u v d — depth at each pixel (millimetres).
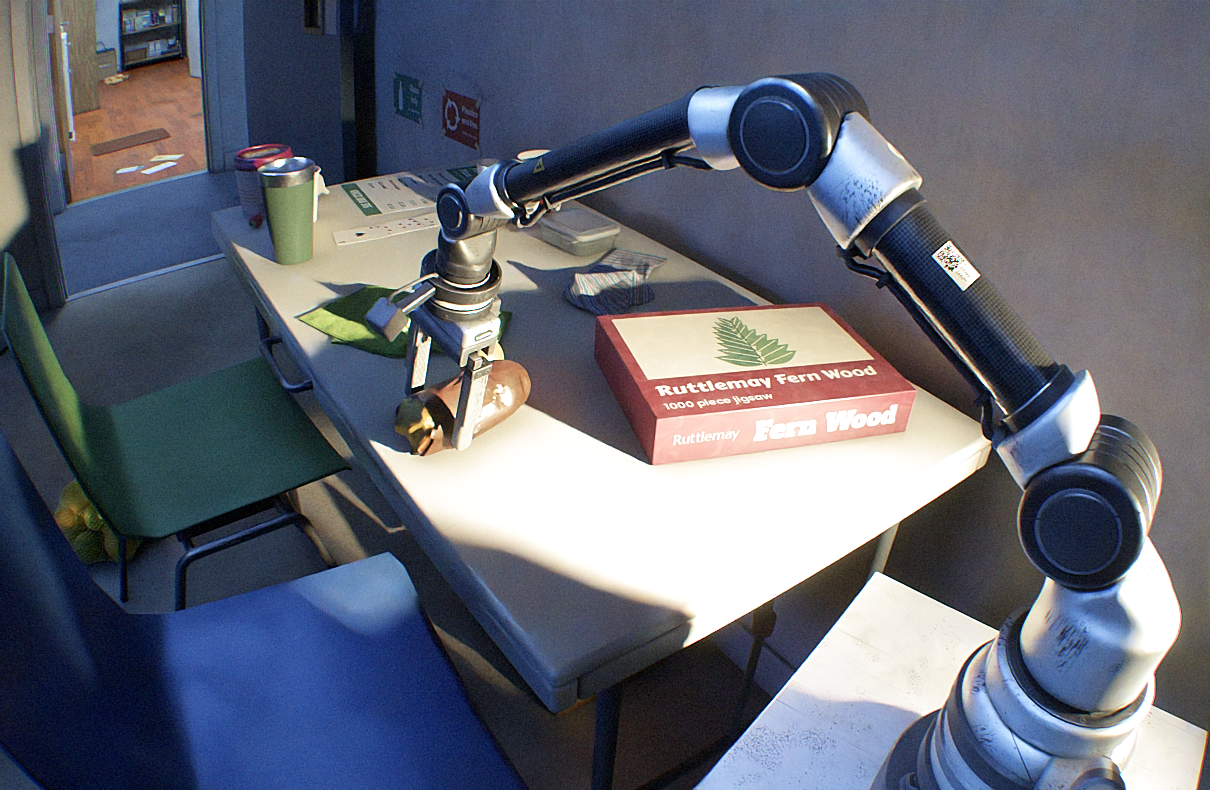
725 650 1544
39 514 724
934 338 419
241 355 2403
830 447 854
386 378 916
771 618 858
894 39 898
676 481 790
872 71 941
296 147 2517
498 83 1674
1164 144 664
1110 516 350
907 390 857
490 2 1611
